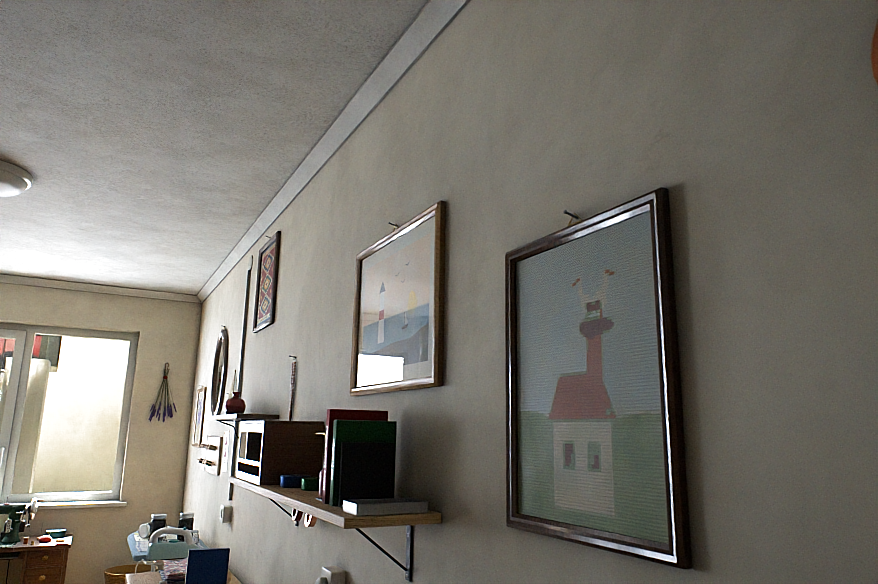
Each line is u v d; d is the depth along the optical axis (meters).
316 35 1.601
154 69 1.766
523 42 1.174
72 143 2.237
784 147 0.681
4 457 4.132
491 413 1.125
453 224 1.336
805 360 0.634
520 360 1.054
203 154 2.308
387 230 1.660
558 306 0.981
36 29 1.597
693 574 0.720
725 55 0.764
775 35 0.707
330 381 1.927
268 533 2.355
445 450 1.255
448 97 1.428
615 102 0.929
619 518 0.820
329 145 2.154
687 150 0.799
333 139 2.113
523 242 1.098
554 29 1.090
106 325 4.458
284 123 2.063
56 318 4.321
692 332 0.760
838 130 0.631
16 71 1.788
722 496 0.699
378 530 1.492
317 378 2.045
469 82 1.346
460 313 1.265
